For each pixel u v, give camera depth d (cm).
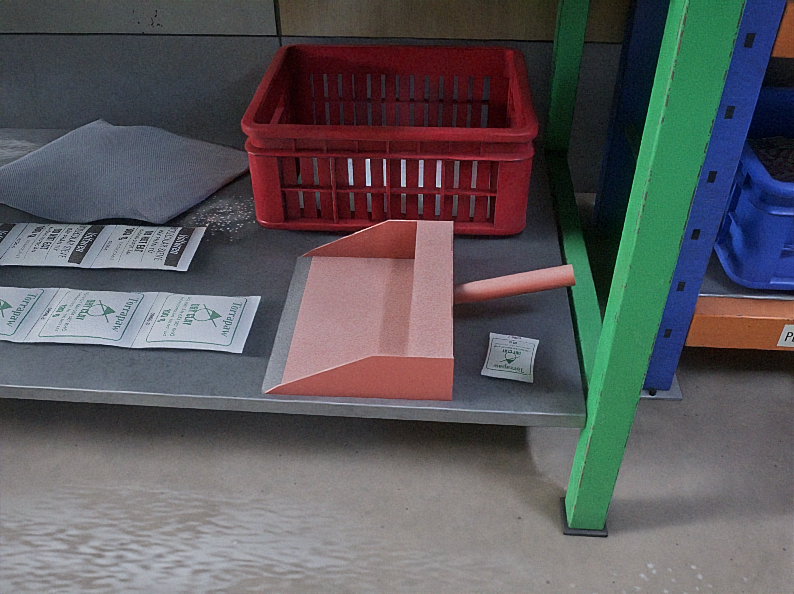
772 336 94.9
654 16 109.9
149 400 80.2
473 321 88.3
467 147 93.1
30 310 88.7
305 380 77.8
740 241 93.9
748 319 93.5
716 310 94.3
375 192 97.4
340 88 125.7
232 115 130.3
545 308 90.1
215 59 124.3
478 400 78.4
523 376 80.5
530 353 83.0
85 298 89.5
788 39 72.2
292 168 96.9
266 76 105.4
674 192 57.9
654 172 57.0
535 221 105.0
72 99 130.7
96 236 100.8
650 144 56.7
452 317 79.5
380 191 97.3
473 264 97.2
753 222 91.0
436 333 77.6
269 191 98.1
